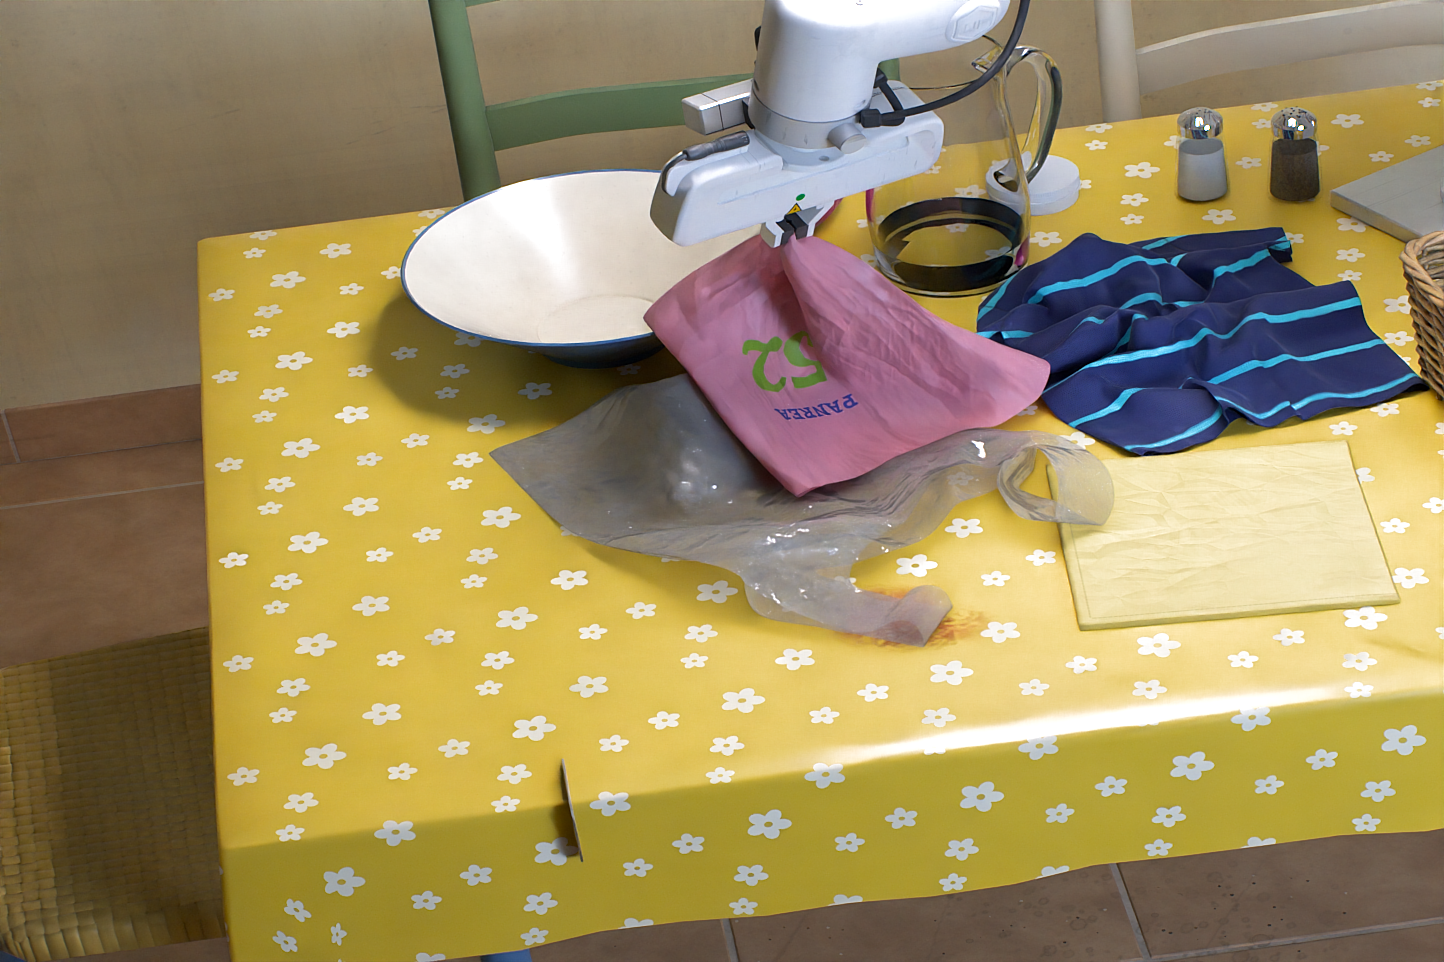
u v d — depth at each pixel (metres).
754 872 2.318
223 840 2.268
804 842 2.307
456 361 2.720
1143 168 2.871
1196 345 2.611
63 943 2.645
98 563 3.763
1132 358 2.590
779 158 2.389
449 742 2.331
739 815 2.288
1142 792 2.315
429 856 2.280
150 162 3.707
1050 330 2.649
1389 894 3.154
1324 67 3.794
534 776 2.293
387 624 2.446
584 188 2.783
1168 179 2.852
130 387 3.896
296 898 2.288
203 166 3.718
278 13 3.607
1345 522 2.438
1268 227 2.774
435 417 2.658
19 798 2.771
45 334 3.837
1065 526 2.462
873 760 2.277
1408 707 2.293
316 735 2.350
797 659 2.371
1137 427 2.558
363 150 3.727
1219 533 2.440
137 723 2.845
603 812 2.276
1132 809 2.325
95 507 3.852
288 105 3.680
